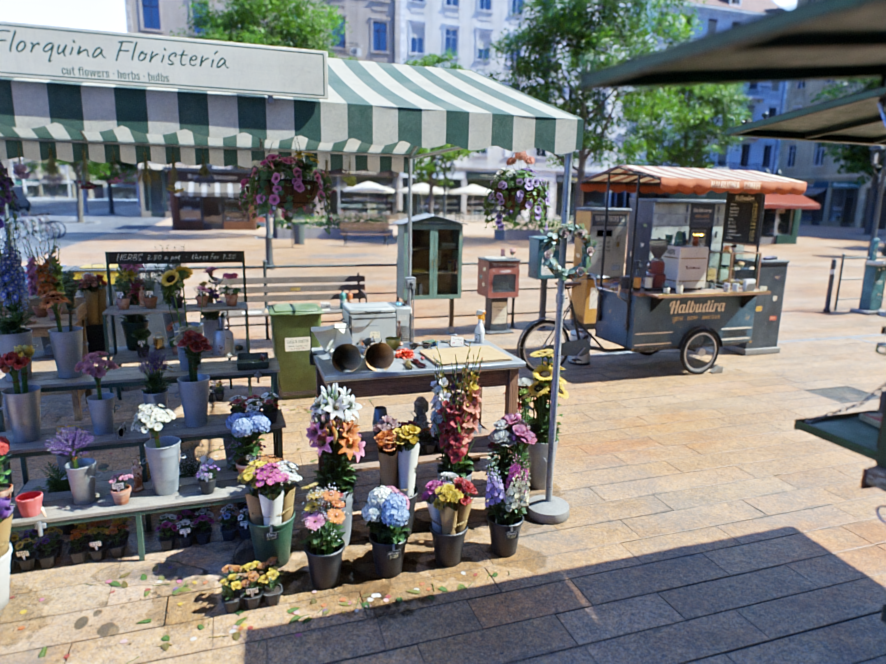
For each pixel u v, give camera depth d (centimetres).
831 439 205.5
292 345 558.7
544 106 351.3
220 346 548.0
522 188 373.4
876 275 1080.8
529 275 898.6
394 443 327.8
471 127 307.3
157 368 342.1
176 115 265.0
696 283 669.3
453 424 333.4
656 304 648.2
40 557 308.3
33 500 297.1
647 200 894.0
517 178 376.4
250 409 350.1
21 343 340.3
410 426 330.8
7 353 313.6
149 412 302.7
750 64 130.3
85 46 247.2
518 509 323.2
